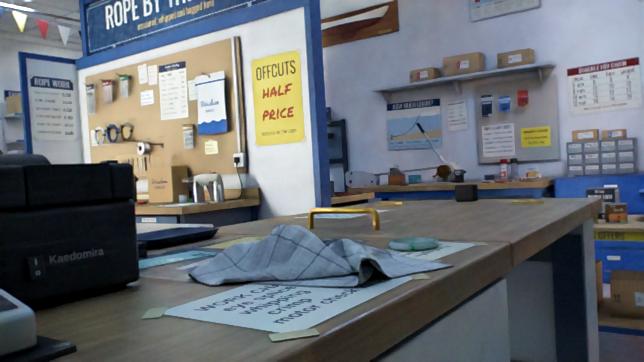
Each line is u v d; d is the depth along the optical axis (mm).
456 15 5350
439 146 5520
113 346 370
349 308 433
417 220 1104
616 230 2572
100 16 4429
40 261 488
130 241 571
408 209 1398
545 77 4878
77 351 364
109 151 4377
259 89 3430
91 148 4523
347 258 568
